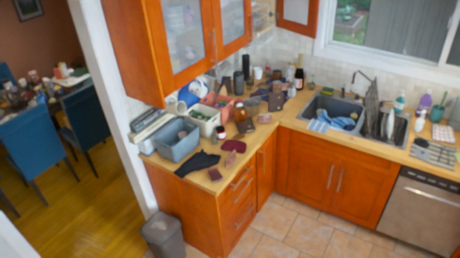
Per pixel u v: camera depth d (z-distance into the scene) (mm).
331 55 2348
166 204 2153
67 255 2279
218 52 1847
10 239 1281
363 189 2132
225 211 1885
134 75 1554
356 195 2199
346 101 2344
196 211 1944
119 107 1682
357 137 1975
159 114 1894
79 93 2495
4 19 3328
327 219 2524
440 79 1983
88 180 2988
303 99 2391
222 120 2111
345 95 2416
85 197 2798
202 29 1659
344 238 2361
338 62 2356
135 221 2565
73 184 2943
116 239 2413
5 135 2176
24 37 3615
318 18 2239
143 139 1829
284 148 2331
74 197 2798
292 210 2623
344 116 2415
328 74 2462
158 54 1414
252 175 2110
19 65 3666
